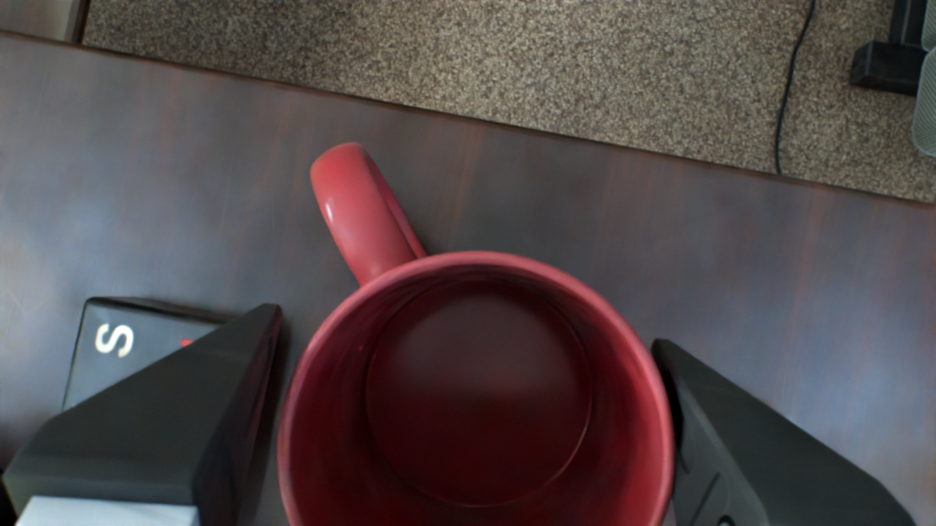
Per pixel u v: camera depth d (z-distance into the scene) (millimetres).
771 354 242
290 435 146
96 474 101
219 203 246
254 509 241
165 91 247
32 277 245
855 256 243
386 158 246
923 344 242
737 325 243
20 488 101
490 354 239
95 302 215
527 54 997
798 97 992
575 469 225
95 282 245
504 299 240
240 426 127
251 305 244
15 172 247
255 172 246
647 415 157
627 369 166
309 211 245
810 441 132
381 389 239
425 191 245
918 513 239
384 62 998
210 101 247
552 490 228
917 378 241
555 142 246
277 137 247
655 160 245
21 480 100
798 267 243
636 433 170
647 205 245
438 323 239
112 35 1002
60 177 246
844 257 243
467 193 245
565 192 245
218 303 244
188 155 246
